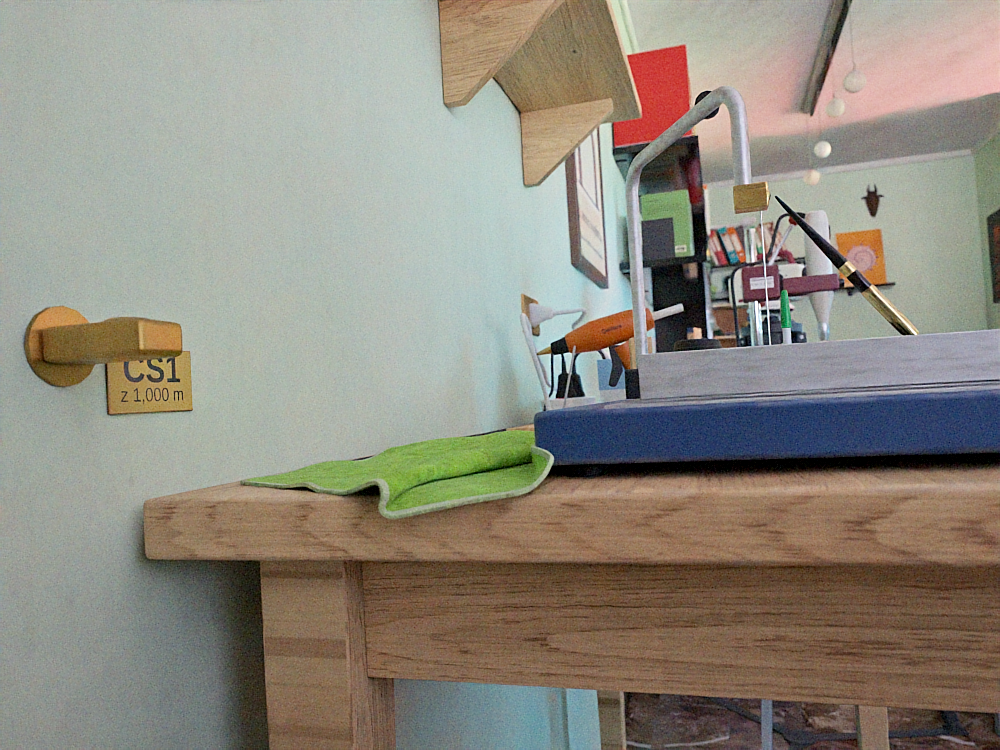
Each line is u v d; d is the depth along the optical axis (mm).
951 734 1924
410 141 891
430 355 909
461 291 1035
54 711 381
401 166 860
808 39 4012
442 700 875
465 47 1002
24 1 391
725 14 3690
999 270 5683
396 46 869
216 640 503
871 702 373
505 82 1284
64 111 411
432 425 900
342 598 437
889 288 6262
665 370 474
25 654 368
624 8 3463
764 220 6608
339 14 735
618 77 1290
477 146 1152
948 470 352
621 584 410
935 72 4548
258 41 597
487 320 1144
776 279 1341
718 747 1933
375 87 806
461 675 436
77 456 405
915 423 352
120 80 452
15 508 368
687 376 470
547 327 1544
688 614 399
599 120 1383
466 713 948
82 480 407
